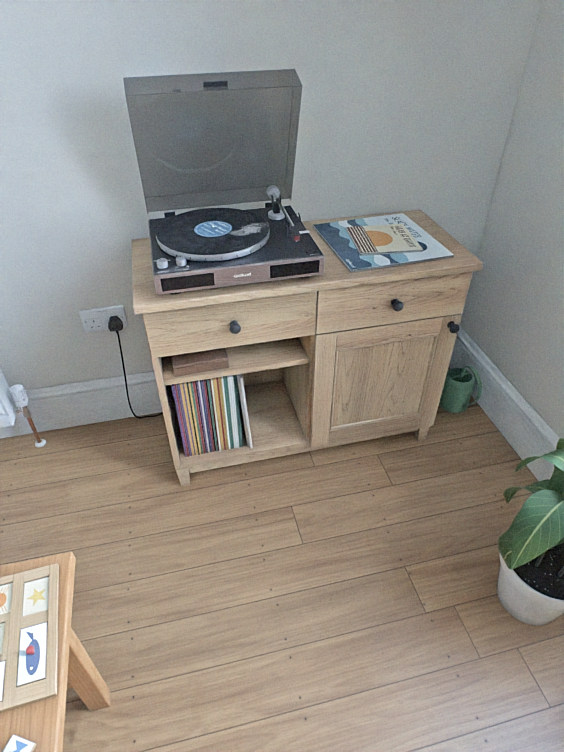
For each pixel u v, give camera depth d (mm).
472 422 1974
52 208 1474
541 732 1182
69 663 1047
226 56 1338
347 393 1636
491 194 1785
